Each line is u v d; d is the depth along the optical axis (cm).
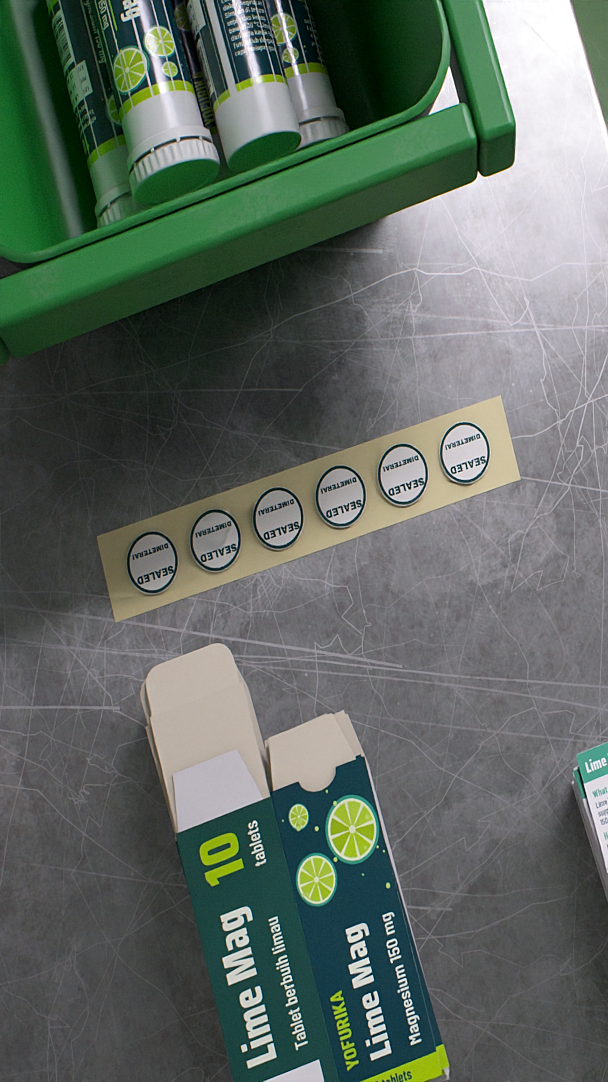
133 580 98.5
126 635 98.3
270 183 87.5
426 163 88.0
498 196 101.3
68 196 100.1
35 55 100.7
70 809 97.4
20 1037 96.2
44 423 99.2
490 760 98.4
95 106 97.5
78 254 86.9
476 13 88.6
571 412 100.3
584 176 101.6
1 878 96.9
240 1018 92.6
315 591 98.9
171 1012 96.5
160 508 99.0
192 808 93.4
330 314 100.4
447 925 97.5
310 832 93.4
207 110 97.5
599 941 97.7
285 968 92.8
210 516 99.0
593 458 100.1
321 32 101.4
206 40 95.3
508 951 97.5
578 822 98.2
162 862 97.3
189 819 93.4
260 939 92.9
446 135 88.0
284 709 98.2
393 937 93.0
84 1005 96.4
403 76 96.2
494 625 99.1
